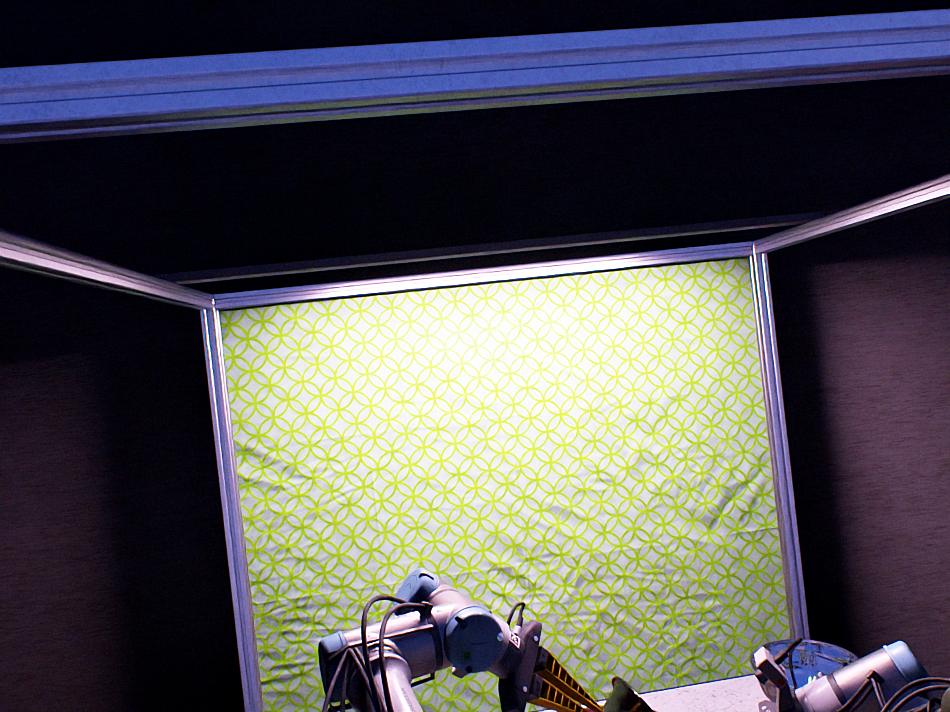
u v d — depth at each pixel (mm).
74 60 1538
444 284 1380
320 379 1381
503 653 791
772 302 1604
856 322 1613
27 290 1531
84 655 1533
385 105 382
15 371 1529
